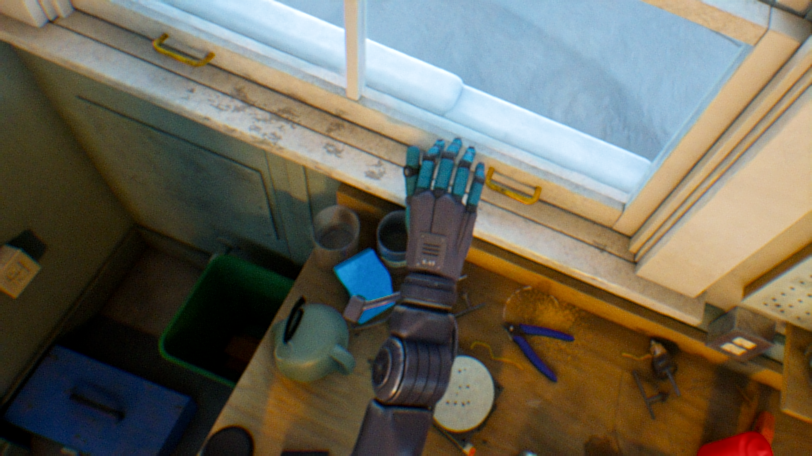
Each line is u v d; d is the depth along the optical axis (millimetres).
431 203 766
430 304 740
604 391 1131
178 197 1527
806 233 835
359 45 921
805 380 945
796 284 890
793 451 1141
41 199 1424
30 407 1558
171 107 1039
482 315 1159
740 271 962
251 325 1865
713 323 1111
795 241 857
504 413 1078
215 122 1030
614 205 1021
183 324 1512
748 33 668
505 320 1162
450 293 754
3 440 1504
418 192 774
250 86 1074
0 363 1504
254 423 997
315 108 1079
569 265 1019
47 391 1583
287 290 1606
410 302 747
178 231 1770
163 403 1620
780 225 802
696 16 673
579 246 1040
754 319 1038
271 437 991
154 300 1853
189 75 1062
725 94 745
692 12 671
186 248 1828
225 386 1772
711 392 1168
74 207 1546
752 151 726
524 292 1198
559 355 1148
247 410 1004
